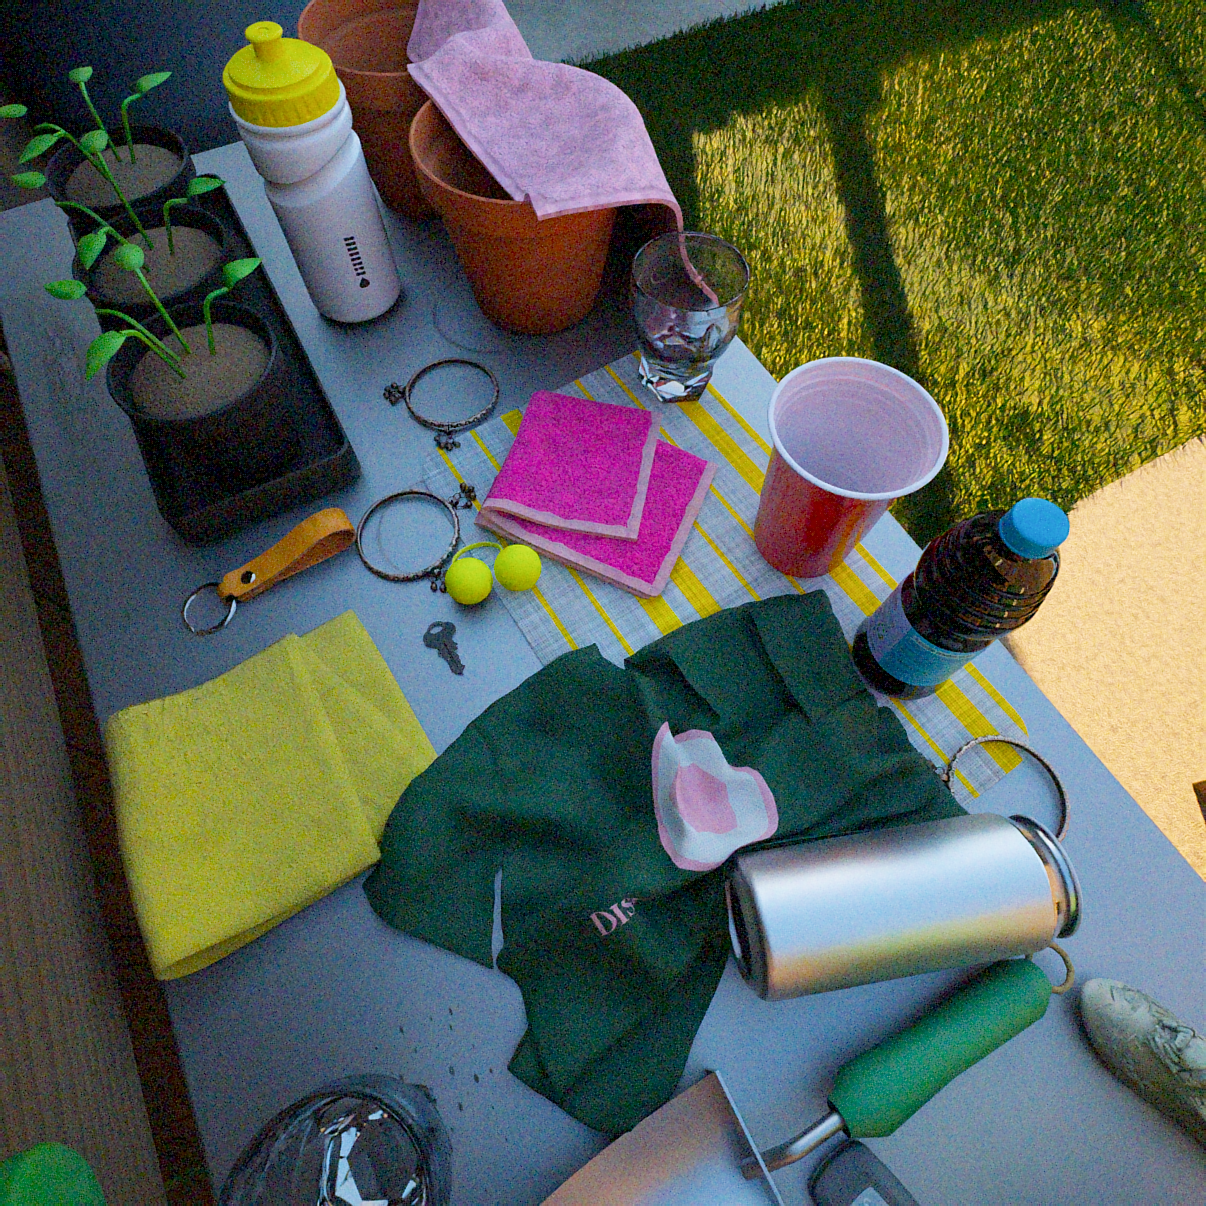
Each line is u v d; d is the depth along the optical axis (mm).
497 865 390
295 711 418
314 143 444
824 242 1924
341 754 408
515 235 460
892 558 483
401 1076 350
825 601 456
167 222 463
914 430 399
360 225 504
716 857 349
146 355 447
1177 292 1837
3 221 629
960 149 2121
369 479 508
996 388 1700
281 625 457
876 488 444
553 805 392
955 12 2455
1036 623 1425
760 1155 321
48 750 401
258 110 424
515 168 499
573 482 486
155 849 362
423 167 453
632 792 401
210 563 477
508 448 519
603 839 394
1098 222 1974
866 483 454
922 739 426
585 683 420
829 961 319
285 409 478
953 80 2277
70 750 517
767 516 439
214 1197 329
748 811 377
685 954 353
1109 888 391
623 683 422
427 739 419
